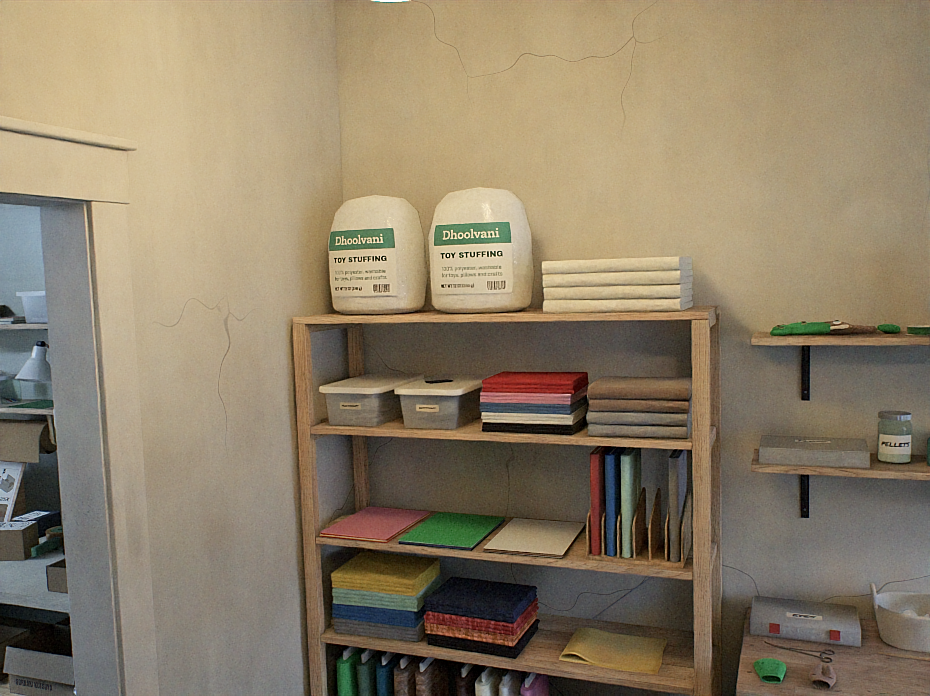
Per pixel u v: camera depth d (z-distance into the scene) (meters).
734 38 2.405
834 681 2.026
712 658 2.391
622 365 2.609
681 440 2.190
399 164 2.814
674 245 2.519
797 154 2.375
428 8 2.725
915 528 2.357
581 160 2.595
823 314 2.390
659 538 2.415
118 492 1.917
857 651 2.207
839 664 2.139
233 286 2.337
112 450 1.900
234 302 2.342
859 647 2.229
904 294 2.312
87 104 1.853
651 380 2.358
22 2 1.696
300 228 2.653
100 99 1.887
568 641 2.531
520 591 2.564
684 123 2.476
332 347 2.840
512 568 2.806
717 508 2.484
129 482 1.949
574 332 2.654
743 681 2.067
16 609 3.659
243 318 2.380
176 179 2.120
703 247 2.490
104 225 1.875
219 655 2.286
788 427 2.452
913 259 2.296
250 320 2.411
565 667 2.365
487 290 2.373
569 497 2.711
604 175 2.574
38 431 3.295
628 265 2.194
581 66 2.568
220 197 2.283
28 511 3.578
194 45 2.182
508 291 2.372
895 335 2.191
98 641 1.952
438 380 2.613
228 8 2.312
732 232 2.457
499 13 2.643
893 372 2.340
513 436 2.337
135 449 1.966
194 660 2.190
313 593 2.622
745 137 2.420
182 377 2.144
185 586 2.157
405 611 2.558
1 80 1.652
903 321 2.319
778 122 2.385
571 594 2.740
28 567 2.895
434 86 2.743
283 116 2.563
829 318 2.385
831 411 2.407
